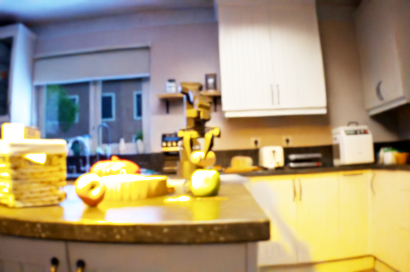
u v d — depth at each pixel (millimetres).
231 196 880
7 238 563
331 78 3319
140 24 3485
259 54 3003
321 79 2952
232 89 2991
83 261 549
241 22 3040
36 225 542
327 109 3297
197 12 3459
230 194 935
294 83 2963
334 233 2616
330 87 3313
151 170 3336
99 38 3500
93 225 536
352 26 3350
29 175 689
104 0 3152
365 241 2592
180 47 3437
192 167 1588
